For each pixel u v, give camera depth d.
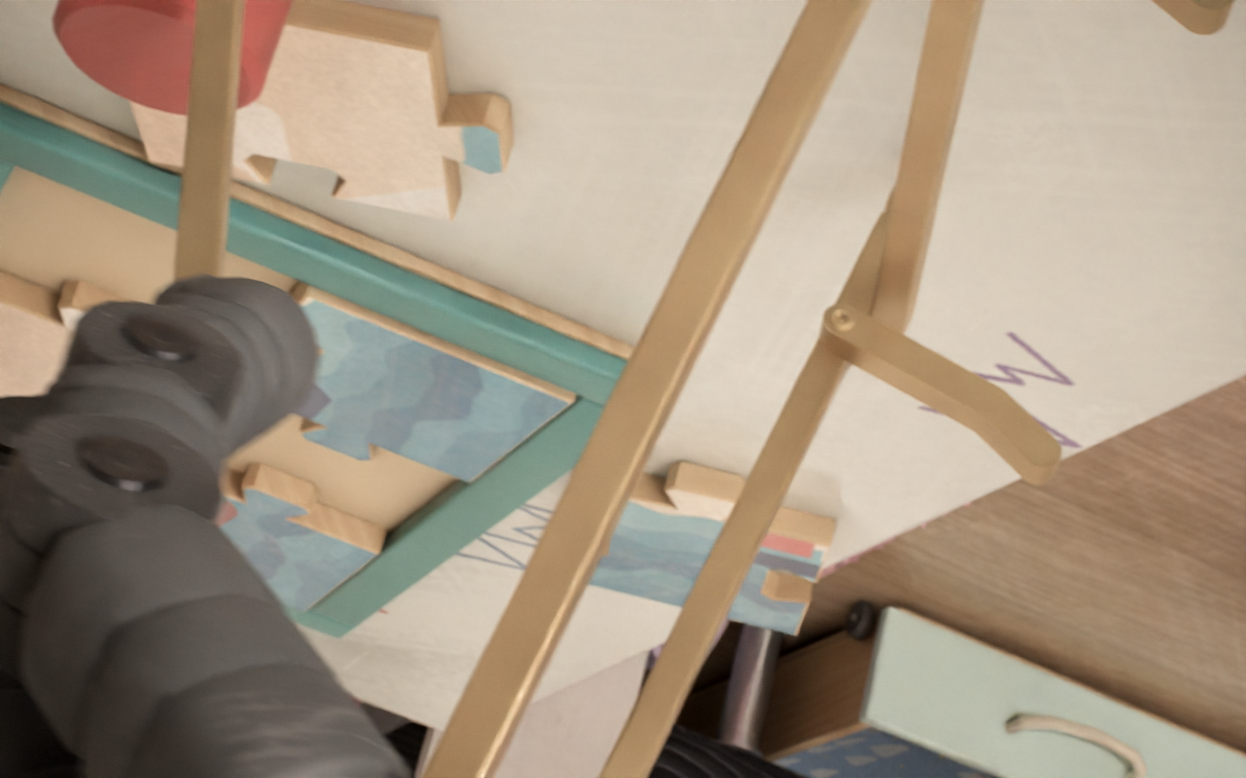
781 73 0.379
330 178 0.632
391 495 0.781
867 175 0.578
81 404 0.163
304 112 0.592
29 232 0.683
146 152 0.624
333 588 0.835
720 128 0.574
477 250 0.647
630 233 0.623
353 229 0.652
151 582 0.147
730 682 2.381
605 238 0.628
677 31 0.546
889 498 0.717
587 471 0.359
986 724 2.302
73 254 0.689
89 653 0.147
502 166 0.593
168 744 0.140
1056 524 2.120
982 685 2.312
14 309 0.707
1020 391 0.648
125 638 0.145
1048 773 2.316
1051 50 0.523
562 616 0.353
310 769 0.137
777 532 0.733
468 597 0.851
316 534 0.799
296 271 0.654
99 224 0.671
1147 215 0.567
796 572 0.753
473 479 0.738
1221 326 0.600
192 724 0.139
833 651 2.379
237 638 0.144
